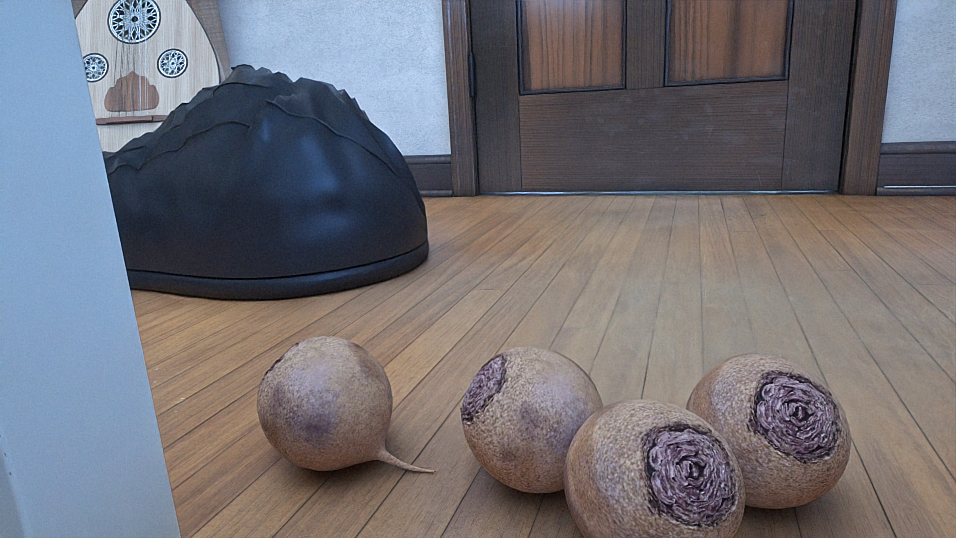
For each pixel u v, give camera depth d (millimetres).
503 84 1683
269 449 488
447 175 1780
